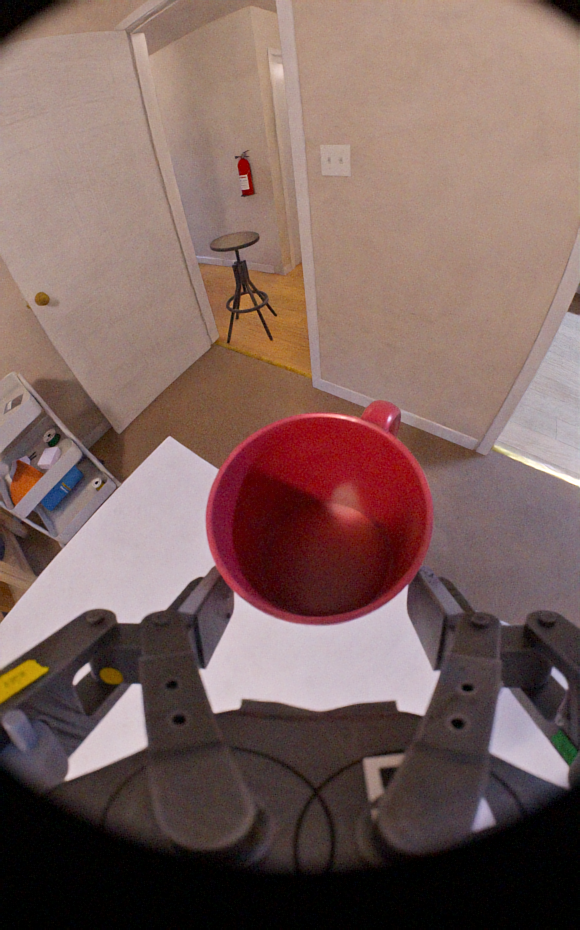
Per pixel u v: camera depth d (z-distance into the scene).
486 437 1.328
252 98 1.730
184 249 1.680
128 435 1.694
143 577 0.363
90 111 0.819
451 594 0.086
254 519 0.154
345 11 0.468
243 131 1.987
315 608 0.155
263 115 1.813
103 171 1.030
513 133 0.538
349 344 1.457
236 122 1.945
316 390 1.809
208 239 3.100
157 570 0.370
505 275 0.841
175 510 0.433
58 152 0.814
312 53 0.614
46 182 0.840
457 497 1.281
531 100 0.445
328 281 1.271
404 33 0.466
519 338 0.949
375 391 1.577
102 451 1.625
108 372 1.500
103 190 1.078
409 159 0.756
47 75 0.574
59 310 1.142
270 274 2.959
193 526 0.414
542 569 0.989
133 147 1.087
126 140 1.038
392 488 0.135
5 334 1.031
